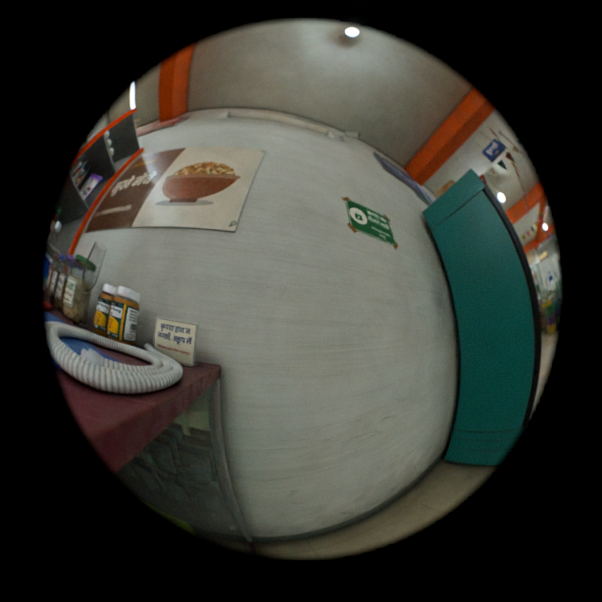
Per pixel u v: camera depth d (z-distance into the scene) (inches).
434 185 67.45
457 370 23.78
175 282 13.12
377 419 14.74
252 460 9.48
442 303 27.78
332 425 13.24
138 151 14.20
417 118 32.15
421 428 15.83
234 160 21.40
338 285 19.15
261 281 16.27
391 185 39.92
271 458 10.14
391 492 9.33
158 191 14.89
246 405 11.77
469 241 22.74
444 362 22.34
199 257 14.82
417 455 13.55
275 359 14.16
